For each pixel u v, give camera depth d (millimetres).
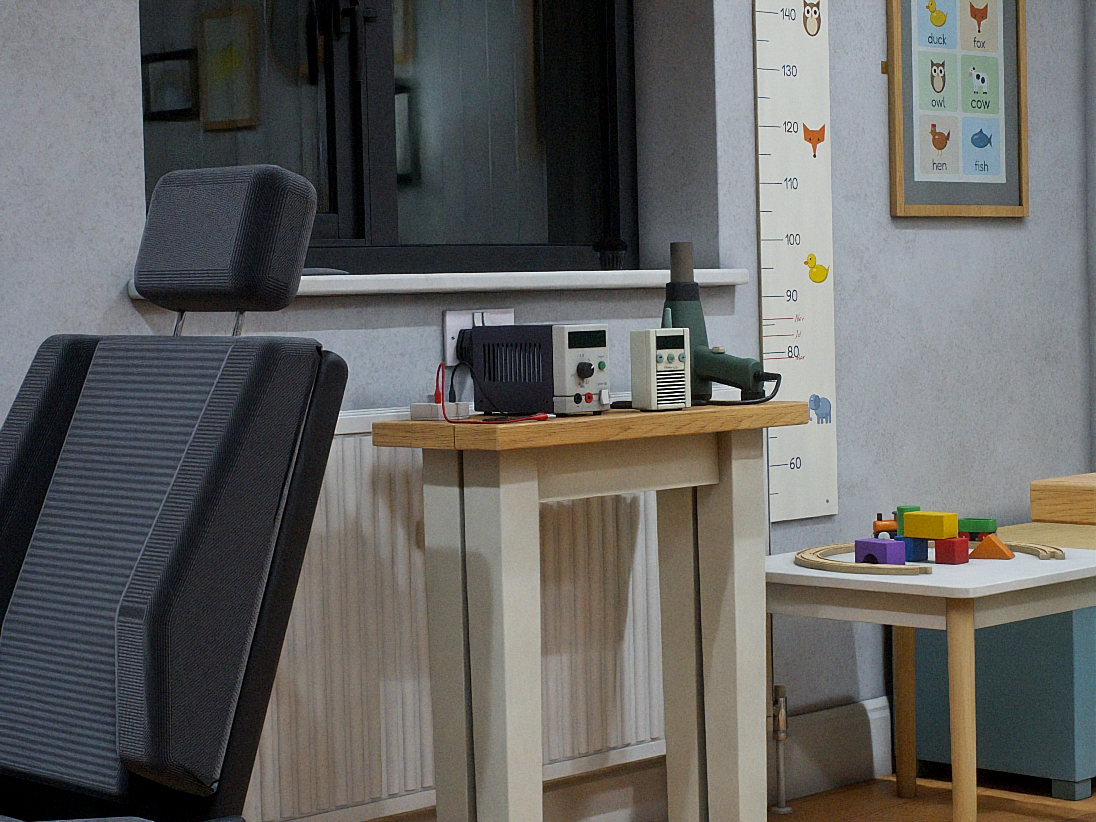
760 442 3741
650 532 3977
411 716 3617
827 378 4441
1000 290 4833
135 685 2679
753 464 3730
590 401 3464
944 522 3958
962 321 4745
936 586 3690
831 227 4442
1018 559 4002
